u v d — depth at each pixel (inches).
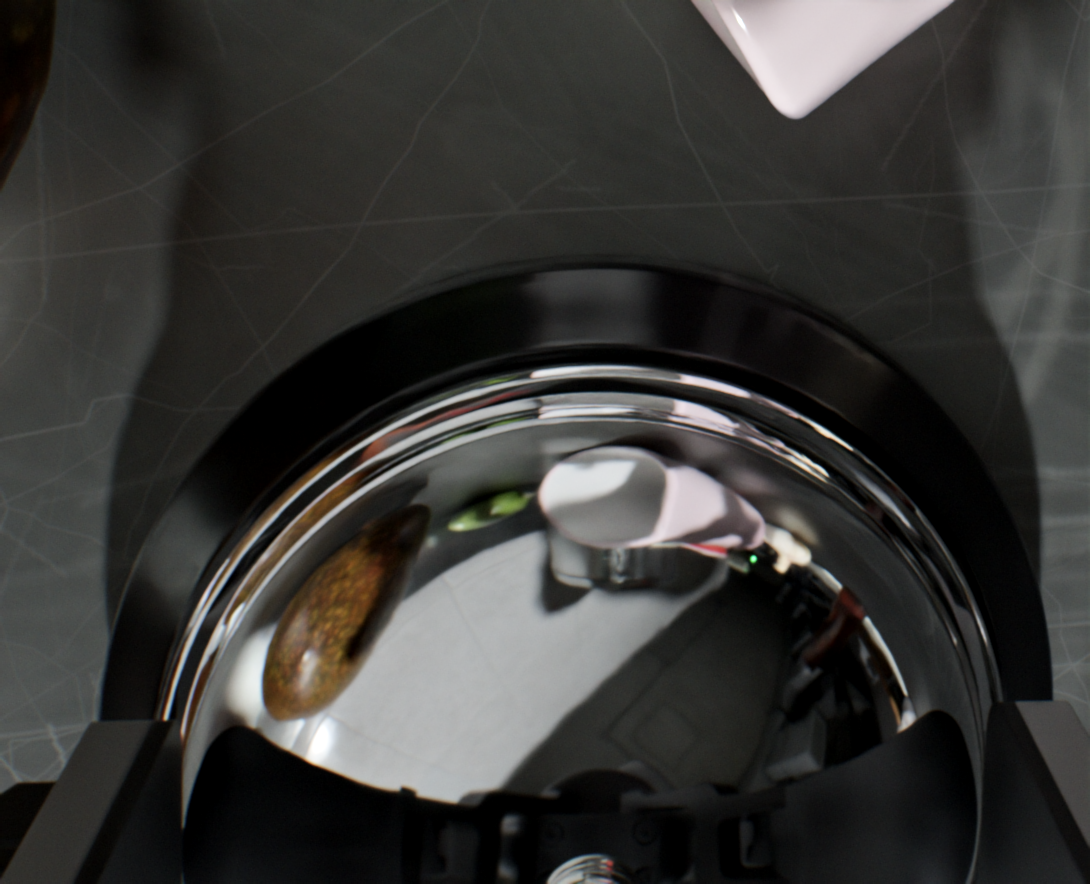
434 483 7.11
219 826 6.86
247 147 8.26
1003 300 8.81
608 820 6.58
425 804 6.56
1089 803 6.58
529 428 7.33
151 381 8.29
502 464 7.12
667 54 8.49
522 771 6.57
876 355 8.36
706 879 6.65
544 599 6.74
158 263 8.25
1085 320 8.87
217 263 8.28
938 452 8.30
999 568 8.35
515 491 7.00
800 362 8.10
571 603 6.74
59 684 8.34
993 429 8.85
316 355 8.00
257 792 6.76
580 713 6.62
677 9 8.48
